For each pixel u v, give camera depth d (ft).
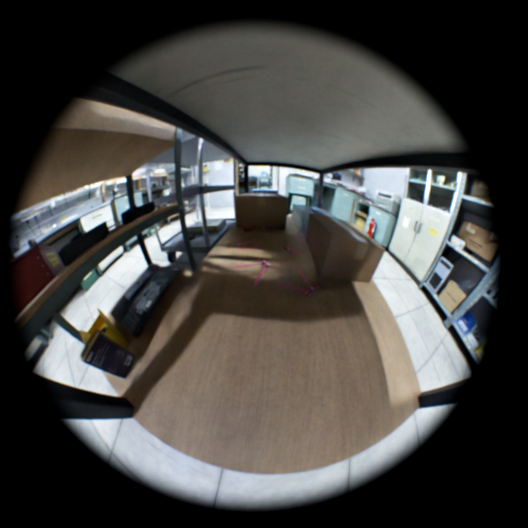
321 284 1.105
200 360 0.539
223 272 1.268
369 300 0.840
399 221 2.276
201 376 0.448
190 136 0.912
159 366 0.416
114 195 2.043
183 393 0.317
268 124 0.676
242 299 0.984
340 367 0.432
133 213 0.562
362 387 0.237
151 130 0.283
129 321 0.719
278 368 0.521
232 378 0.466
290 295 1.012
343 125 0.330
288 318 0.826
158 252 3.145
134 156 0.456
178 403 0.247
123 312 0.797
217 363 0.540
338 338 0.620
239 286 1.106
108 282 1.765
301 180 5.578
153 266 1.614
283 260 1.456
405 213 1.796
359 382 0.279
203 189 1.517
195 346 0.616
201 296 0.990
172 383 0.351
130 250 3.480
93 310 0.881
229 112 0.436
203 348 0.614
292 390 0.385
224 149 1.266
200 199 1.581
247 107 0.381
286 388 0.402
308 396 0.329
